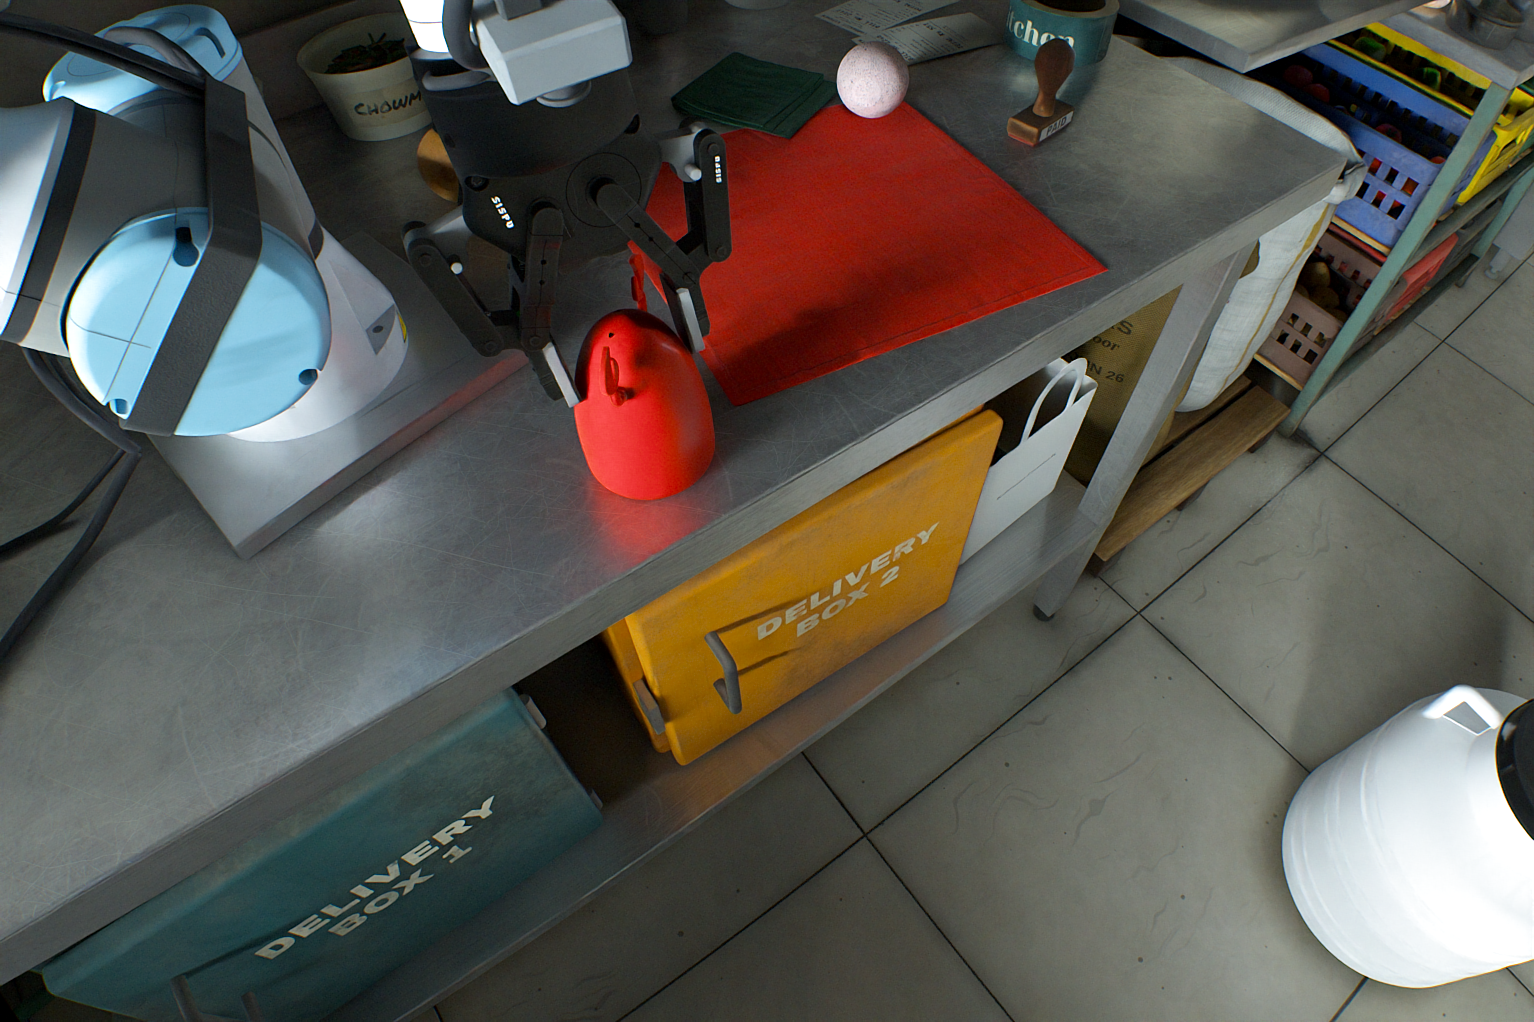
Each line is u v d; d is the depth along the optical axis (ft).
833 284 1.802
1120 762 3.987
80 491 1.425
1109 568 4.675
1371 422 5.424
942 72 2.432
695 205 1.220
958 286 1.806
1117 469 3.375
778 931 3.505
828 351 1.673
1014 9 2.463
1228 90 4.223
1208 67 4.215
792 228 1.925
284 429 1.431
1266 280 4.091
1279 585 4.620
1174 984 3.368
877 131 2.201
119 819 1.068
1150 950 3.457
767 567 2.239
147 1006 1.699
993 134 2.213
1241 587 4.610
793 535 2.212
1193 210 2.021
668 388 1.274
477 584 1.329
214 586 1.312
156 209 0.819
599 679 3.170
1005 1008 3.321
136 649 1.234
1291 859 3.474
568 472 1.474
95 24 1.805
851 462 1.579
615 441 1.309
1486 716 2.772
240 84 1.121
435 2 0.808
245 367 0.934
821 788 3.893
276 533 1.362
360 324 1.470
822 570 2.458
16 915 0.961
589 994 3.324
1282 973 3.379
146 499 1.417
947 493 2.598
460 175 0.978
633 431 1.292
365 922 2.145
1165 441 4.873
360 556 1.356
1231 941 3.471
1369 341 5.448
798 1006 3.322
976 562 3.529
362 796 1.761
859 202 1.994
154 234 0.794
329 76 1.979
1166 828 3.788
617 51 0.713
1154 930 3.508
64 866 1.017
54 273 0.760
